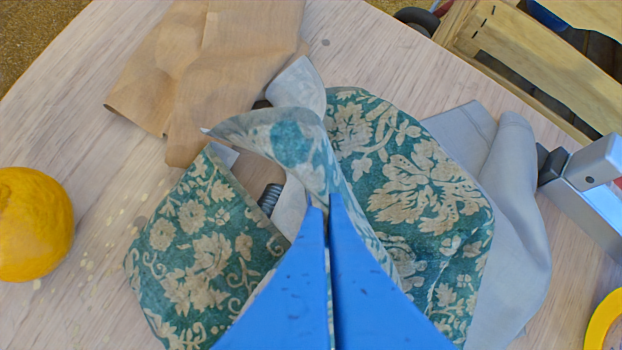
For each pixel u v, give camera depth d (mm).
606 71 561
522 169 252
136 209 248
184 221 224
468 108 295
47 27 1239
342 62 297
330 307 135
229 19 277
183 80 238
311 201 112
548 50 357
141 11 294
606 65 566
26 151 250
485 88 306
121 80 254
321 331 62
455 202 221
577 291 263
